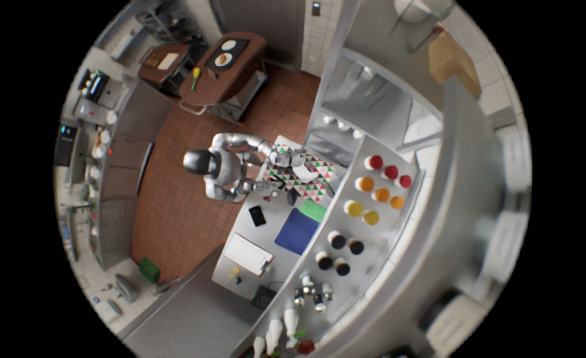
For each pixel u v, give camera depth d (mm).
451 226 96
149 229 1816
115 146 1103
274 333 346
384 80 627
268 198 991
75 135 456
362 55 268
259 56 1223
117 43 527
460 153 98
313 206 972
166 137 1870
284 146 1002
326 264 378
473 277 92
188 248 1814
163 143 1869
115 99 908
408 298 93
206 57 1136
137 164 1616
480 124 100
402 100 623
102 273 837
